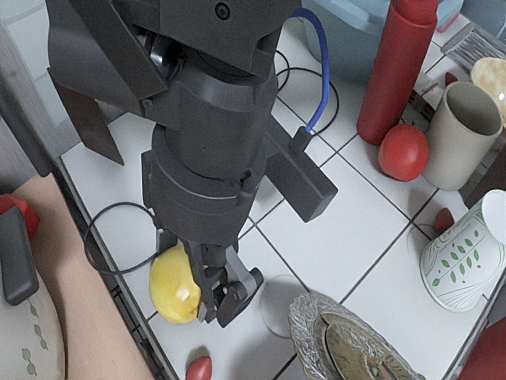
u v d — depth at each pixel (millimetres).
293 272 364
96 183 419
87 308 341
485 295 349
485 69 462
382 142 410
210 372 297
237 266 236
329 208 403
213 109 153
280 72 516
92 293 349
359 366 250
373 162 439
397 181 424
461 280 310
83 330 329
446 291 331
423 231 390
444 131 367
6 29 320
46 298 288
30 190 413
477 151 353
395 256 373
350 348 265
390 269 366
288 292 352
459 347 322
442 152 381
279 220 395
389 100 394
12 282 216
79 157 439
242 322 337
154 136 197
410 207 405
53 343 270
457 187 408
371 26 392
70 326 331
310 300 299
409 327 335
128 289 354
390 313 342
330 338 260
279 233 386
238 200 202
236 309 238
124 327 333
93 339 326
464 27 597
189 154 176
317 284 357
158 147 193
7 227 237
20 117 357
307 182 242
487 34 591
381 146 409
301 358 219
